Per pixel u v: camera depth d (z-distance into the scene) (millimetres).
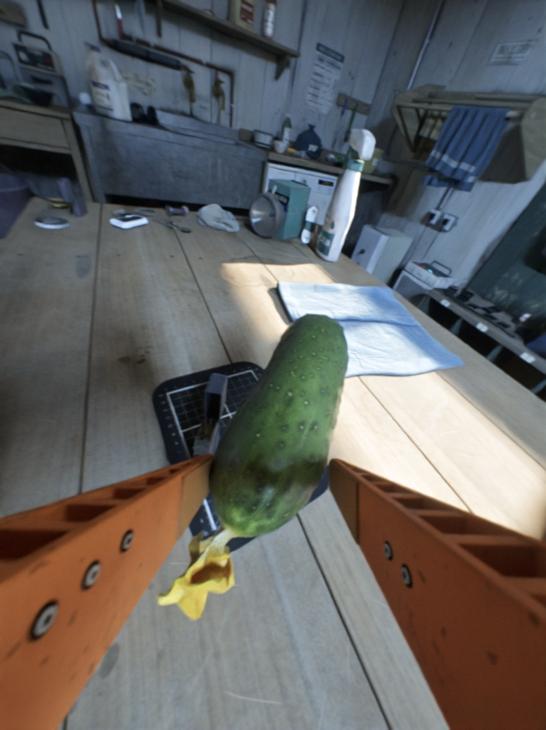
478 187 1640
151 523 57
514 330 1392
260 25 1645
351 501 78
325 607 168
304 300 456
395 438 283
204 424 195
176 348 317
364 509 69
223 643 148
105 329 316
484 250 1668
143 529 54
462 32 1575
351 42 1884
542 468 293
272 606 163
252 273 517
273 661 146
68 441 212
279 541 190
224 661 143
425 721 141
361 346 394
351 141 528
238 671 141
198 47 1603
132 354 295
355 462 251
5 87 1416
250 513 83
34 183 1720
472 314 1453
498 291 1624
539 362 1202
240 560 177
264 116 1978
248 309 415
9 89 1315
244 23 1517
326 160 2192
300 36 1755
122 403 247
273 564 179
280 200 663
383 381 350
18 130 1215
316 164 1781
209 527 185
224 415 256
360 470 89
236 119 1924
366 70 2039
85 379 259
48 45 1282
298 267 588
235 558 178
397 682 150
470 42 1548
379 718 139
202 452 178
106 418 233
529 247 1458
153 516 58
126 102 1319
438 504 56
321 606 168
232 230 668
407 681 151
